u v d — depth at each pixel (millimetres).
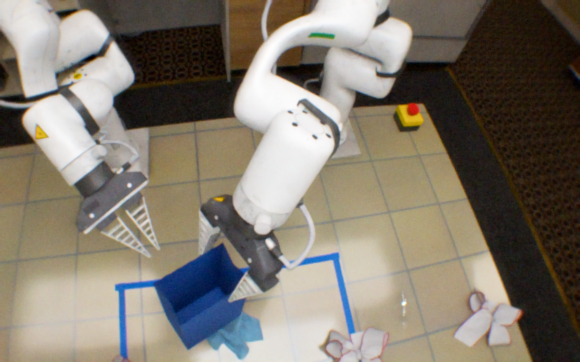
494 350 783
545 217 1920
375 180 998
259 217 403
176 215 899
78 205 887
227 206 467
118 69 713
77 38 653
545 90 2515
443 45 2232
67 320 745
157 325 763
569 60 2781
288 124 356
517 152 2152
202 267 585
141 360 722
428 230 934
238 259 858
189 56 2313
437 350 778
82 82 526
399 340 786
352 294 835
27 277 781
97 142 548
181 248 858
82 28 655
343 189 975
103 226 533
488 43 2735
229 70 2131
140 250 575
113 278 805
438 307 830
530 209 1939
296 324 792
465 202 988
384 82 752
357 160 1026
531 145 2198
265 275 444
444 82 2409
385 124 1104
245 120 430
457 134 2172
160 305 786
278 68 2282
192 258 849
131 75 746
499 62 2618
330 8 418
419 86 2357
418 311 823
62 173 497
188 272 560
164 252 849
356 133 1075
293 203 407
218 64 2290
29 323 730
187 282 596
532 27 2977
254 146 1021
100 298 778
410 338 790
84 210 512
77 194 903
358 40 444
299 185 383
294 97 417
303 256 431
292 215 926
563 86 2574
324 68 804
